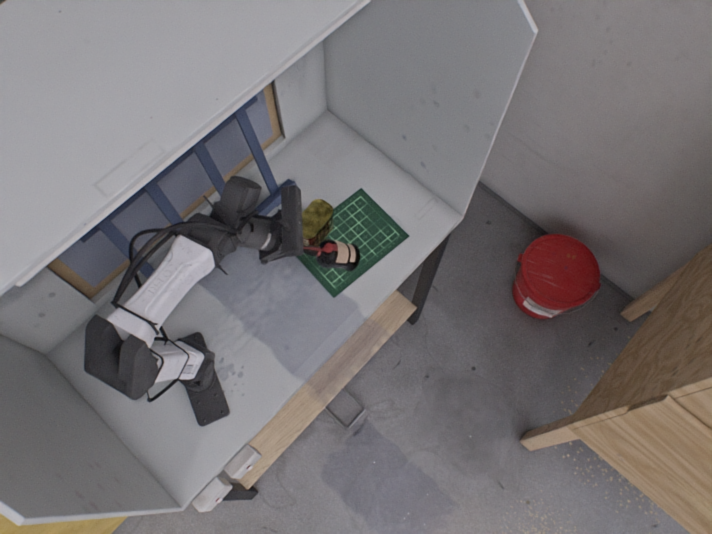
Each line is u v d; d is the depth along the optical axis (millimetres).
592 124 1791
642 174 1791
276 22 697
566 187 2098
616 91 1638
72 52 677
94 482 860
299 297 1325
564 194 2134
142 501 977
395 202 1420
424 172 1386
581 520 1983
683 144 1603
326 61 1341
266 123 1362
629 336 2229
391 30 1086
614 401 1354
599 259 2266
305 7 706
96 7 703
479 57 969
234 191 972
